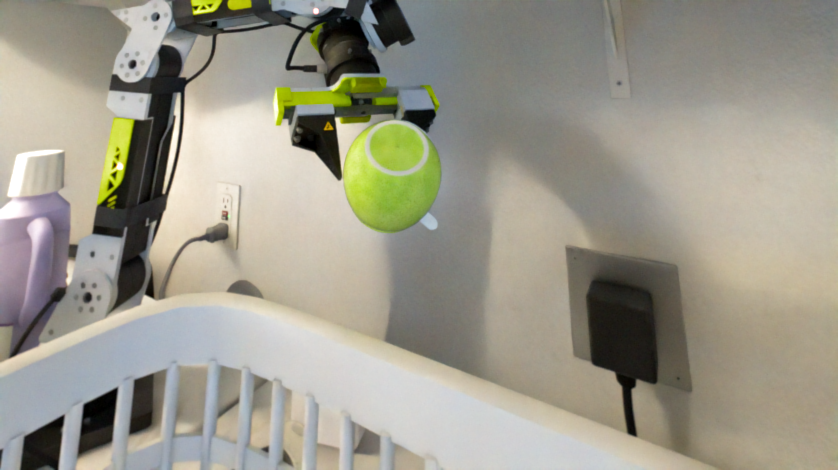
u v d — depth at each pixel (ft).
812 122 1.315
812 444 1.220
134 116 1.699
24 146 3.050
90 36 3.473
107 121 3.512
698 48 1.497
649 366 1.319
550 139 1.718
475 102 1.910
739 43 1.438
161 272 2.963
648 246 1.493
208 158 2.866
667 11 1.564
